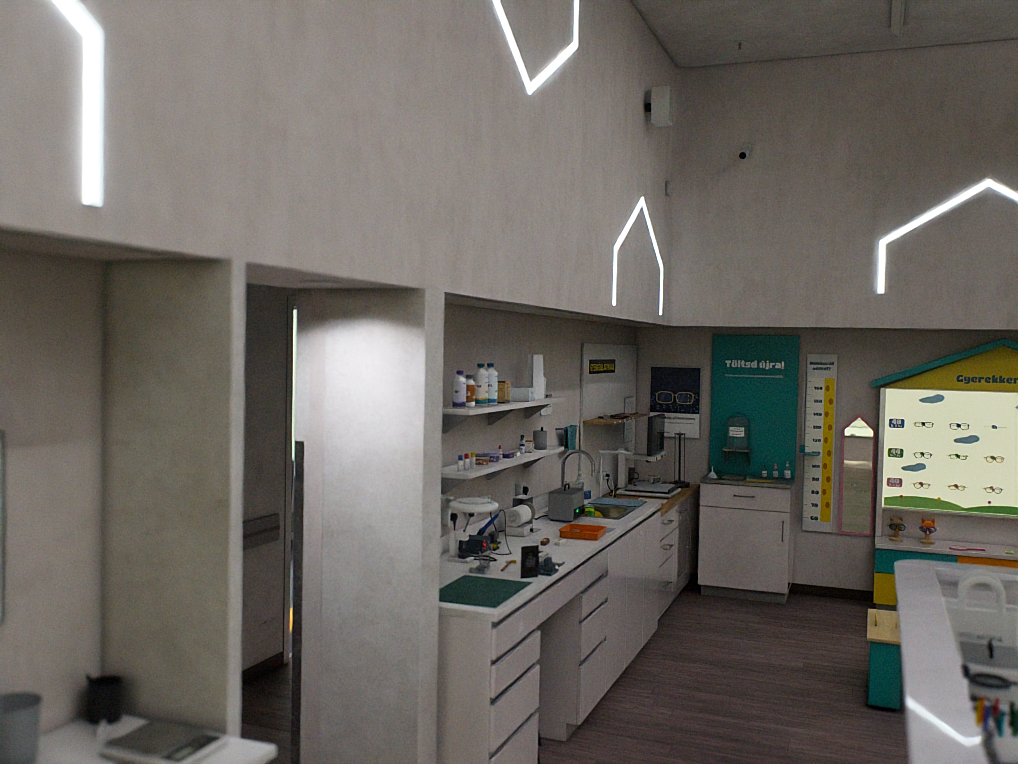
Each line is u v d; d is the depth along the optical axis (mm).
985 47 6449
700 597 7193
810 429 7285
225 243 2297
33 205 1774
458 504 3589
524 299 4250
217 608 2319
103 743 2242
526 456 4884
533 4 4239
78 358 2358
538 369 5154
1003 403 6773
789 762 4314
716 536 7165
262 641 5305
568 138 4770
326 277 2858
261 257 2433
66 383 2325
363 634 3379
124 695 2431
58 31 1815
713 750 4427
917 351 7017
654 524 5861
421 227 3275
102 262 2421
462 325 4533
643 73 6201
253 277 2922
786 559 6984
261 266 2501
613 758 4318
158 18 2062
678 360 7659
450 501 3668
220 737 2240
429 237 3335
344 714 3415
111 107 1945
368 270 2944
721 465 7534
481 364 4453
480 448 4788
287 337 5430
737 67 7046
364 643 3378
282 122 2499
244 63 2343
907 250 6657
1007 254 6432
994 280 6464
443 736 3497
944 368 6916
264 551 5296
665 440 7714
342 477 3394
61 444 2317
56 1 1807
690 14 6041
